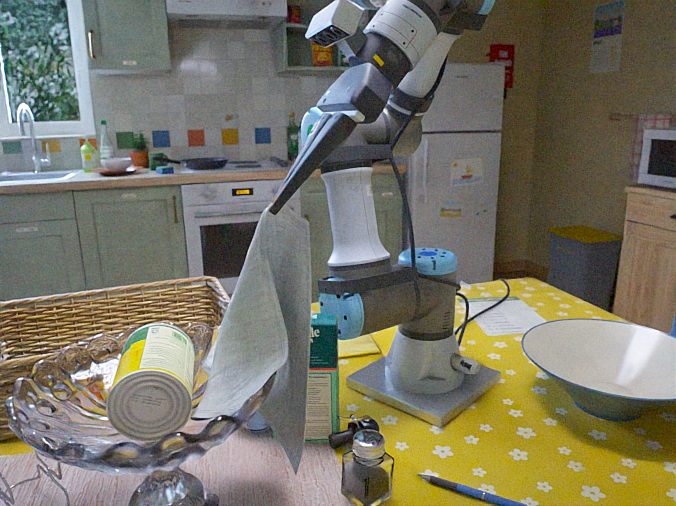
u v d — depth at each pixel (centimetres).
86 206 246.1
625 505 57.5
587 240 290.6
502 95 289.5
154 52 261.3
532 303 120.5
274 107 316.1
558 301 121.5
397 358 81.1
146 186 252.0
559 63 343.6
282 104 317.1
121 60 257.1
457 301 122.7
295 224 50.6
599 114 314.6
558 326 87.8
